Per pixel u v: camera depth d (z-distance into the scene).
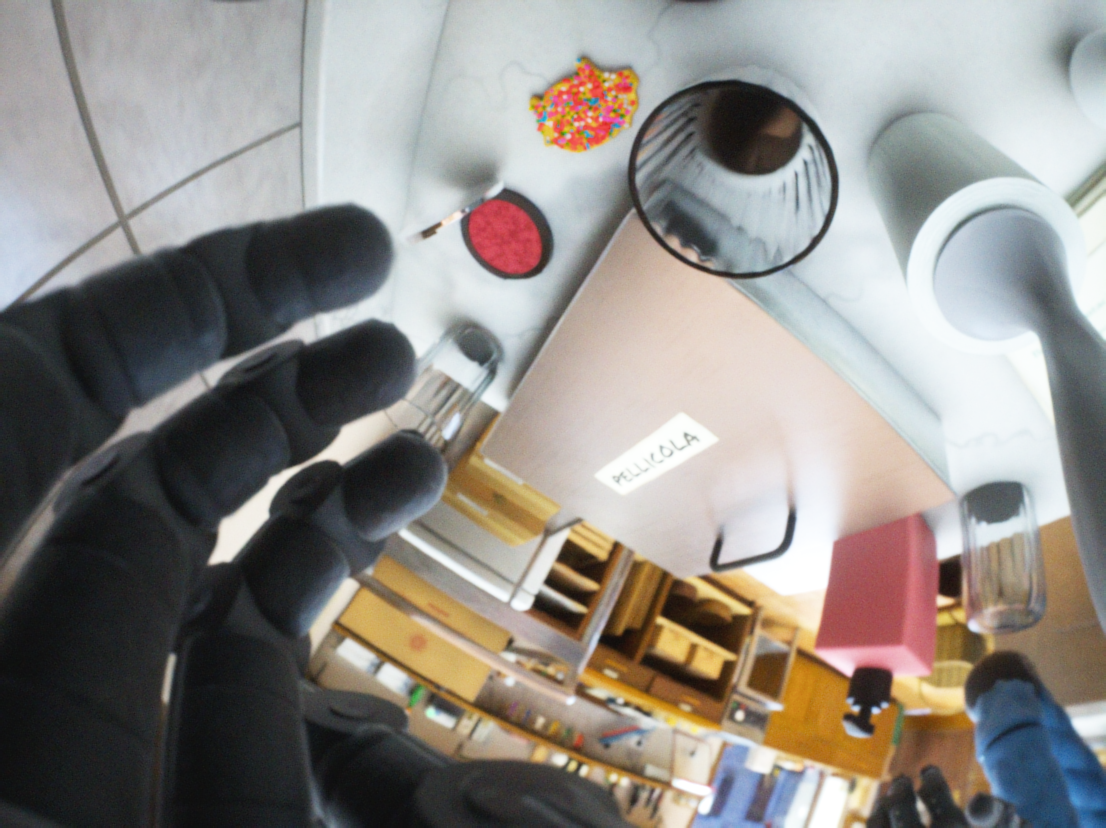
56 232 0.094
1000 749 0.180
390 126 0.226
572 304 0.232
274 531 0.058
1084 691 0.388
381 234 0.051
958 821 0.097
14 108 0.055
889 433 0.184
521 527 1.168
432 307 0.391
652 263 0.190
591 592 2.275
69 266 0.107
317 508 0.061
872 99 0.132
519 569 1.471
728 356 0.206
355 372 0.061
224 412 0.051
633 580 2.489
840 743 2.413
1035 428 0.176
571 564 2.763
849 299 0.206
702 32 0.149
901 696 2.730
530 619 0.675
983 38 0.084
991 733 0.200
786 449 0.229
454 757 2.060
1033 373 0.149
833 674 2.710
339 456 0.622
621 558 0.794
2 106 0.051
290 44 0.137
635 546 0.412
